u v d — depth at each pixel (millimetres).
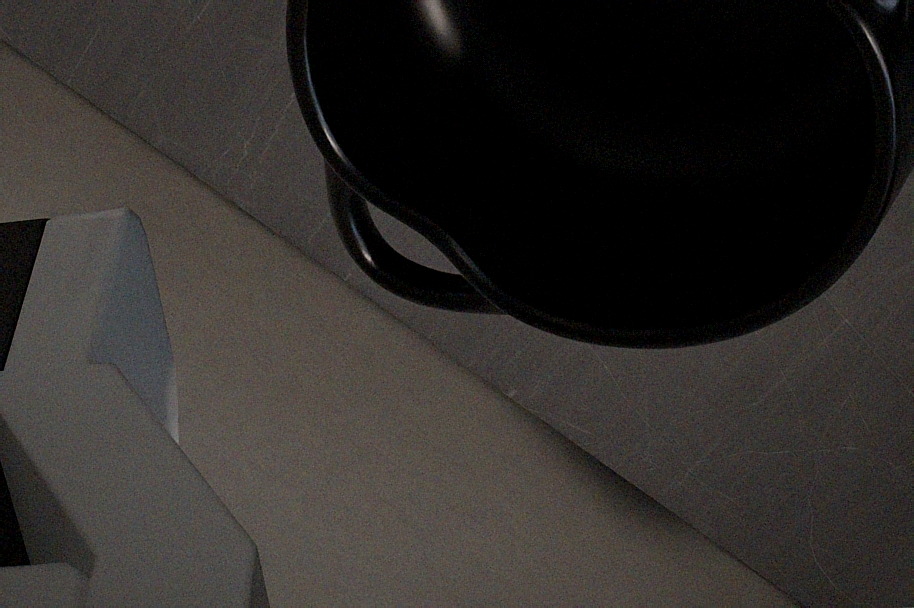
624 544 520
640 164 426
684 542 529
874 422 456
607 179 426
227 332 504
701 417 471
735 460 474
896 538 470
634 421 478
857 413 456
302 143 469
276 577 470
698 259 406
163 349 146
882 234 430
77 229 138
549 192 423
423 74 422
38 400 124
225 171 481
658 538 526
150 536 113
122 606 109
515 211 415
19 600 110
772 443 468
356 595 476
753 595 529
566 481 524
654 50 416
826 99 408
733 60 411
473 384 529
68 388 125
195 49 465
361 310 527
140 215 513
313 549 478
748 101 415
